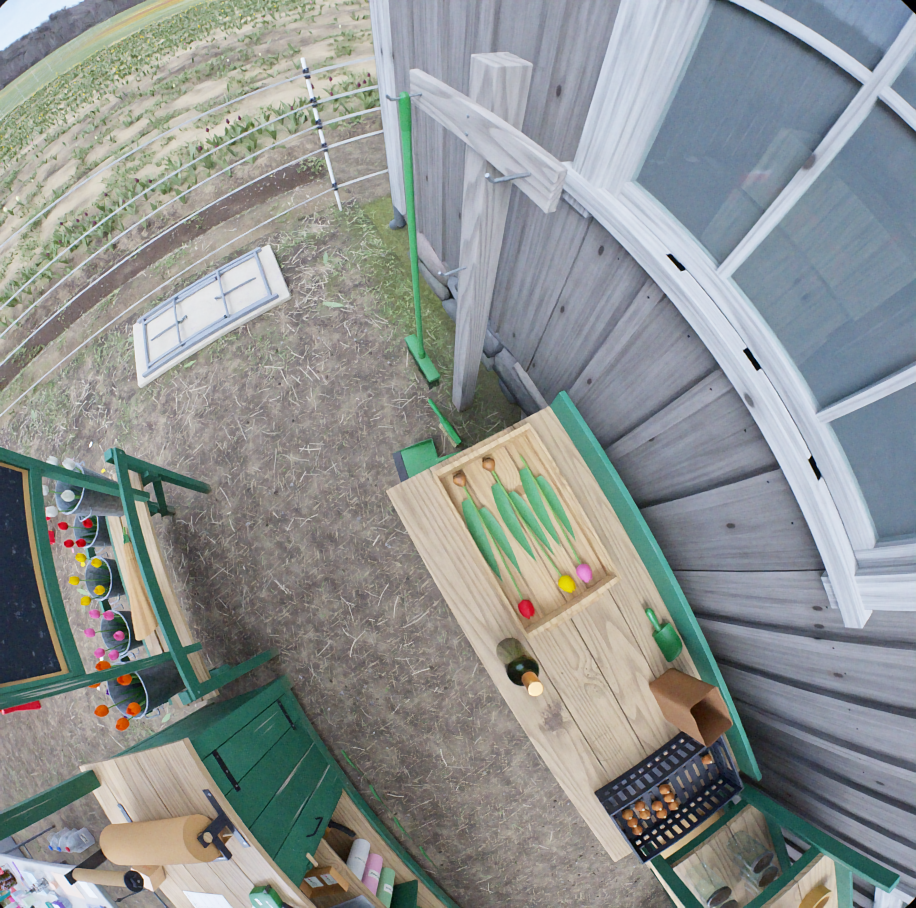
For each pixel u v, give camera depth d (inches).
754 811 26.10
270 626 64.63
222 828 24.19
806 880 11.90
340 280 85.83
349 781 54.02
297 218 92.17
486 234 31.73
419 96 22.92
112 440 73.39
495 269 37.75
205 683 39.11
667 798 29.13
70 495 34.21
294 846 30.60
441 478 39.84
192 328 79.98
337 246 88.96
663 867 24.62
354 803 50.68
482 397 78.00
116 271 85.07
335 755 57.95
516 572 37.88
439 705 61.87
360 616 66.08
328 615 65.85
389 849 47.14
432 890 44.56
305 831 34.62
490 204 28.11
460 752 59.18
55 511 33.72
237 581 66.62
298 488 72.11
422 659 64.28
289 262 87.61
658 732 33.12
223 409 76.16
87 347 80.75
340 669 63.11
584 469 41.32
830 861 12.17
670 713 31.25
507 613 37.06
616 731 33.35
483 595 37.52
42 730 49.41
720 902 17.35
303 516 70.69
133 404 75.92
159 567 46.00
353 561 68.79
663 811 28.65
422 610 66.80
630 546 39.12
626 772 31.57
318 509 71.16
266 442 74.42
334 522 70.52
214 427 74.99
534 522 39.27
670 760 29.45
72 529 66.71
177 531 68.56
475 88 18.36
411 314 83.13
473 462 40.84
